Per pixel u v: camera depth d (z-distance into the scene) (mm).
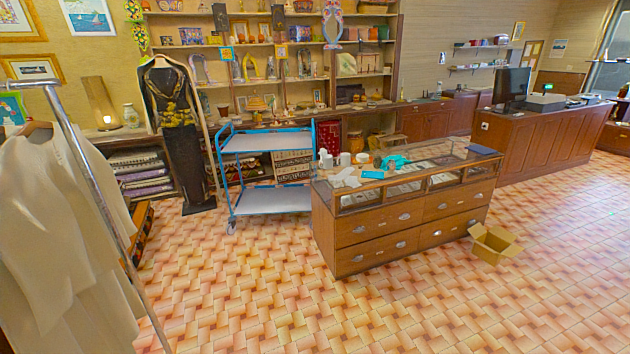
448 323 1771
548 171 3635
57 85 747
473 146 2344
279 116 3615
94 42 2878
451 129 4979
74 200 863
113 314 1133
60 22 2724
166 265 2312
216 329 1775
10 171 650
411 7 4024
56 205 767
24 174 693
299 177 3733
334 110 3850
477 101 4940
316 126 3789
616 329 1705
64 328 848
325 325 1781
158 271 2252
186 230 2749
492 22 4672
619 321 1753
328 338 1702
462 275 2129
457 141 2491
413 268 2211
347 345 1659
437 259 2292
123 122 3262
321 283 2095
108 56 2966
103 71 3001
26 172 700
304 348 1650
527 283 2044
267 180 3721
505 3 4614
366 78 4201
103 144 2820
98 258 948
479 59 4890
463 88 5008
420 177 1953
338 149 3911
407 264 2250
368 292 2007
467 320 1786
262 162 4078
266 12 3110
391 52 3975
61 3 2659
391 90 4133
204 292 2046
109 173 1110
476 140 3488
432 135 4627
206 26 3176
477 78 5052
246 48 3422
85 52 2883
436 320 1792
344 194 1788
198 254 2425
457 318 1801
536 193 3224
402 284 2065
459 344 1647
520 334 1693
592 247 2374
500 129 3154
